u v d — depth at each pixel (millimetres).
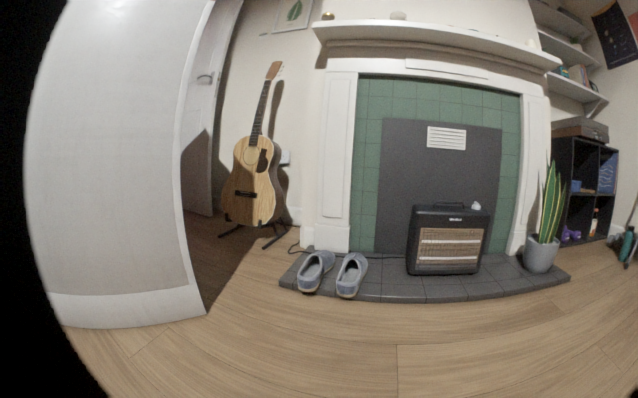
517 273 688
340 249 921
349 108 894
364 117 924
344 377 307
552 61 677
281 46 1291
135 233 265
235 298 512
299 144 1319
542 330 359
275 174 1075
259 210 966
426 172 912
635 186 641
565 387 125
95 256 150
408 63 857
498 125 879
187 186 1198
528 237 762
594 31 814
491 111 878
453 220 711
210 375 205
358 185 943
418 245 722
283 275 673
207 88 1138
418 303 606
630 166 703
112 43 148
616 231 778
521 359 285
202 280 543
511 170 886
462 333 442
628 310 199
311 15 1262
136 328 190
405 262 862
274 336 401
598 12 657
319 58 941
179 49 312
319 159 916
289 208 1336
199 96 1149
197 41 345
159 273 304
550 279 582
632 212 645
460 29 702
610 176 883
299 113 1308
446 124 893
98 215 179
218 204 1382
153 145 307
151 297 267
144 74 254
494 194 893
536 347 304
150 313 249
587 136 820
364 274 727
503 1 837
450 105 892
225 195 990
